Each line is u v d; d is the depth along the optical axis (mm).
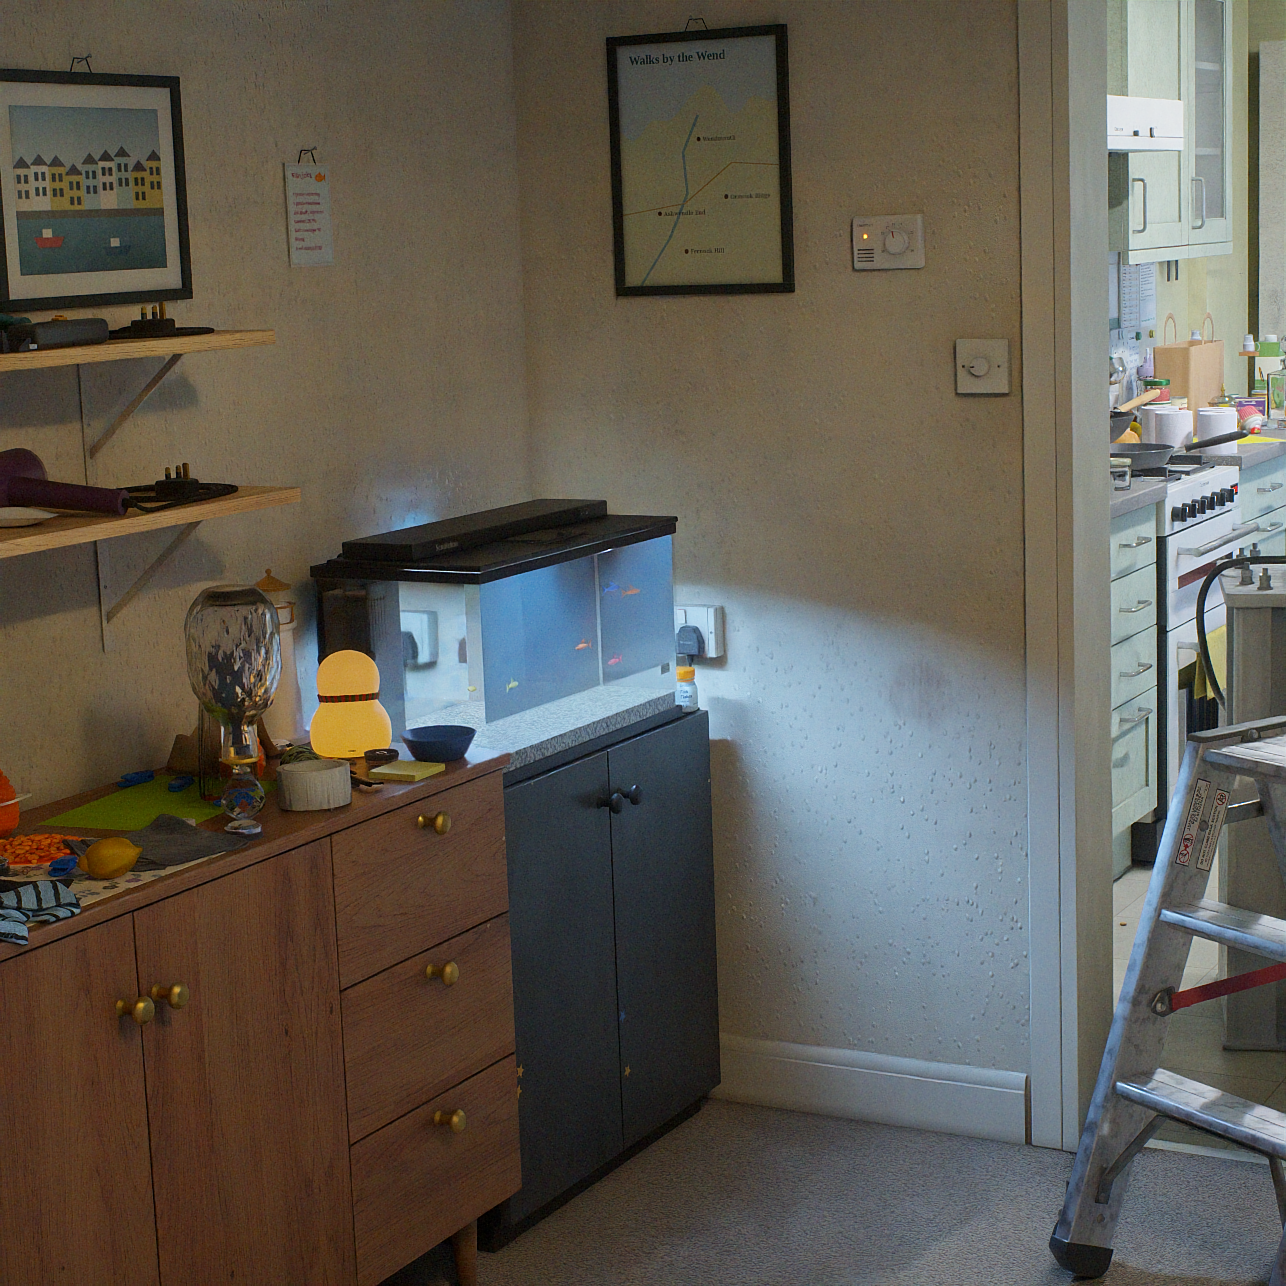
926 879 4248
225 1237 3117
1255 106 8272
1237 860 4607
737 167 4194
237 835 3150
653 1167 4189
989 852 4185
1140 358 7420
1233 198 8021
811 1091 4406
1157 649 5857
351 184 3979
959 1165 4147
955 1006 4261
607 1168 4159
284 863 3187
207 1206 3083
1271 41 8058
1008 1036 4223
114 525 3138
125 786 3485
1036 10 3899
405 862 3425
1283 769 3551
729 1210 3996
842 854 4317
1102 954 4235
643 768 4122
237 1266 3141
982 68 3972
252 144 3757
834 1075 4378
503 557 3760
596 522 4151
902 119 4050
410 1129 3467
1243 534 6108
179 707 3672
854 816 4294
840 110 4098
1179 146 6192
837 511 4217
